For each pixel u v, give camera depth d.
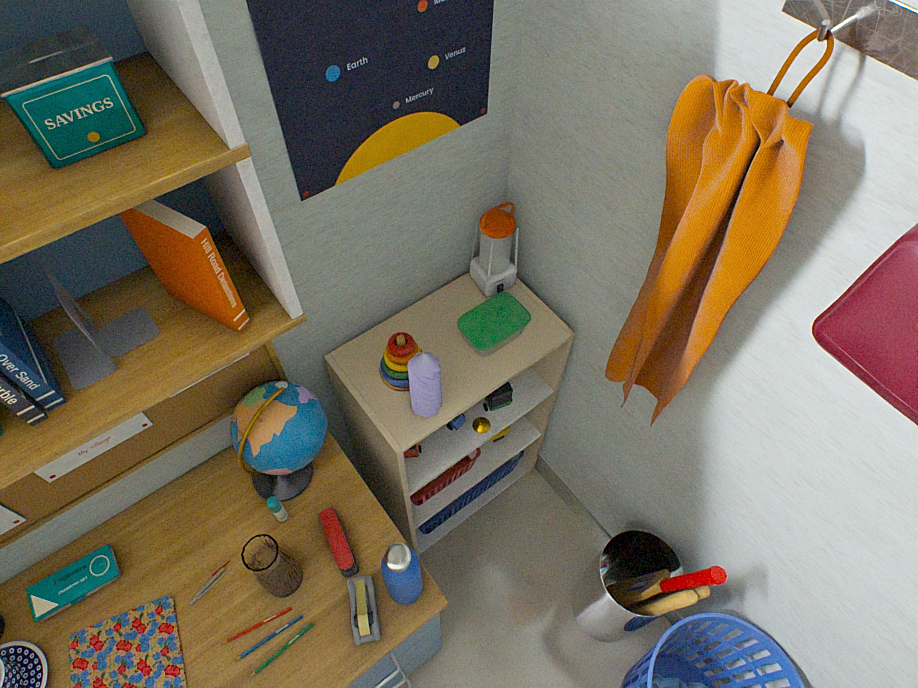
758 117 0.720
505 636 1.913
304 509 1.371
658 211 1.082
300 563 1.306
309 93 0.933
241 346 0.876
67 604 1.239
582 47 1.031
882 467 0.968
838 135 0.763
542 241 1.437
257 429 1.205
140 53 0.743
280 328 0.897
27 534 1.225
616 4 0.932
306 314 1.300
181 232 0.727
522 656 1.882
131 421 1.166
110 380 0.842
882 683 1.244
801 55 0.750
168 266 0.836
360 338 1.452
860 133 0.741
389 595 1.272
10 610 1.246
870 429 0.950
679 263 0.924
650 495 1.640
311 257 1.189
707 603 1.689
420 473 1.548
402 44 0.977
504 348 1.442
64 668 1.190
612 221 1.196
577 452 1.881
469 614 1.947
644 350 1.131
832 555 1.170
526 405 1.661
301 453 1.240
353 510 1.372
